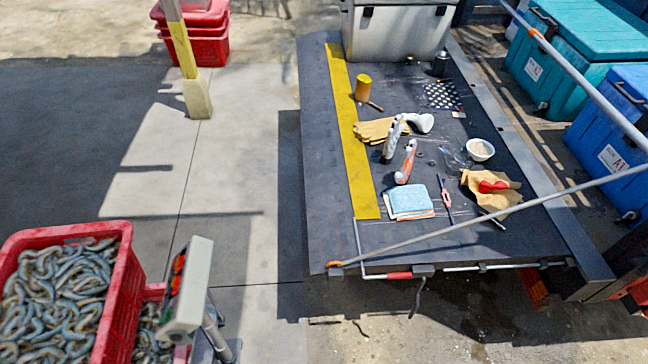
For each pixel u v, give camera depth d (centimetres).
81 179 243.0
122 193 235.6
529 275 168.7
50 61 341.4
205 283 99.3
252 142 271.3
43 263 121.7
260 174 249.4
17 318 108.3
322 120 176.6
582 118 155.3
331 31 236.8
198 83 264.5
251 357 170.3
